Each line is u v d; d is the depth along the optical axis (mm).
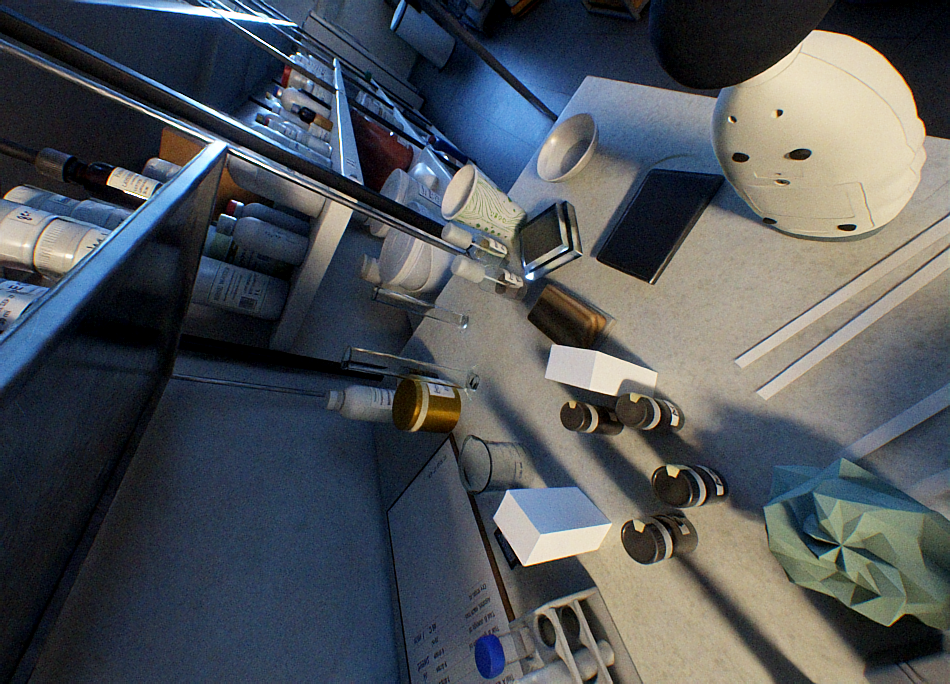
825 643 180
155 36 781
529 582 328
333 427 686
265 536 490
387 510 571
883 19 910
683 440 257
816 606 186
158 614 382
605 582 274
